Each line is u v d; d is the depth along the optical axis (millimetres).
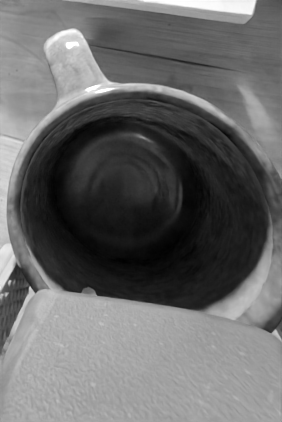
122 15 233
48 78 242
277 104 202
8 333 119
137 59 227
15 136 244
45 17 248
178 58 220
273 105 203
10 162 243
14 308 126
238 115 207
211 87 213
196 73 216
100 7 238
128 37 230
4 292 118
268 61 206
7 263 132
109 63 232
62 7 245
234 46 212
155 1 195
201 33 218
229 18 189
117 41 232
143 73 225
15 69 250
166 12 202
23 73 248
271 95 204
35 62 246
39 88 243
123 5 207
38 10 250
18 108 246
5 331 116
